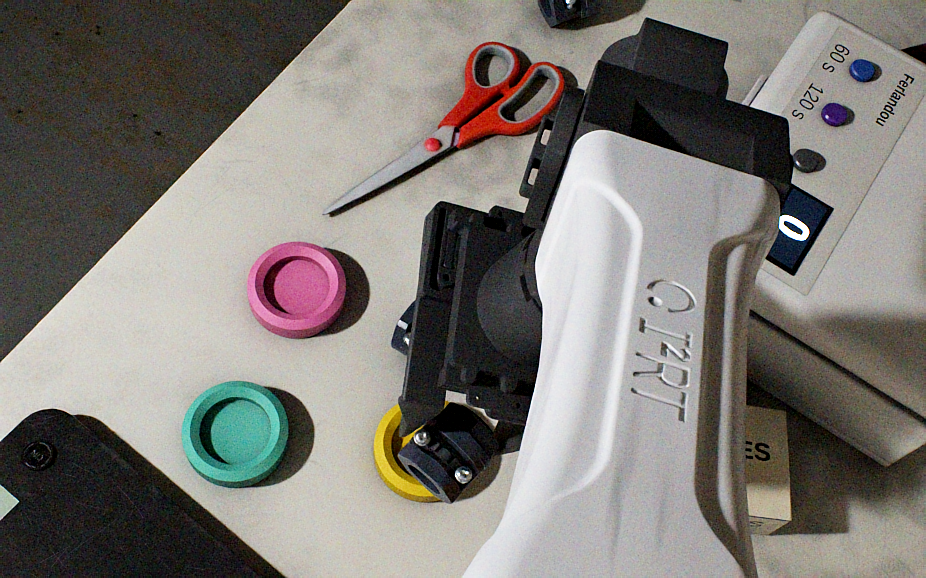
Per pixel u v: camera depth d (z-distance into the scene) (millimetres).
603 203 305
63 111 1804
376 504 669
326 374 702
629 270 283
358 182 766
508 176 781
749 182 326
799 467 710
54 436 648
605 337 262
